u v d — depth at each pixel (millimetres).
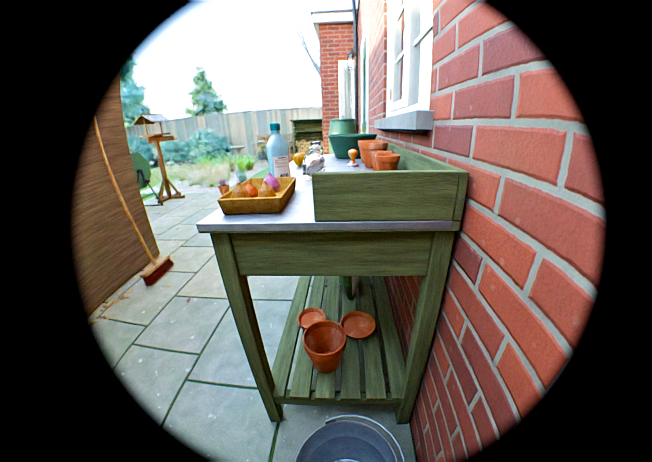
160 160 3725
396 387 775
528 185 286
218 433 769
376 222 469
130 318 1318
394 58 1265
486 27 331
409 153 778
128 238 1713
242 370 1047
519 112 292
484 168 393
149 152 8329
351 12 3621
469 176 447
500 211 351
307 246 523
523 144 291
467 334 449
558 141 229
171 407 844
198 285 1666
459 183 433
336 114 4409
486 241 392
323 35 3868
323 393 765
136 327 1253
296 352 1147
